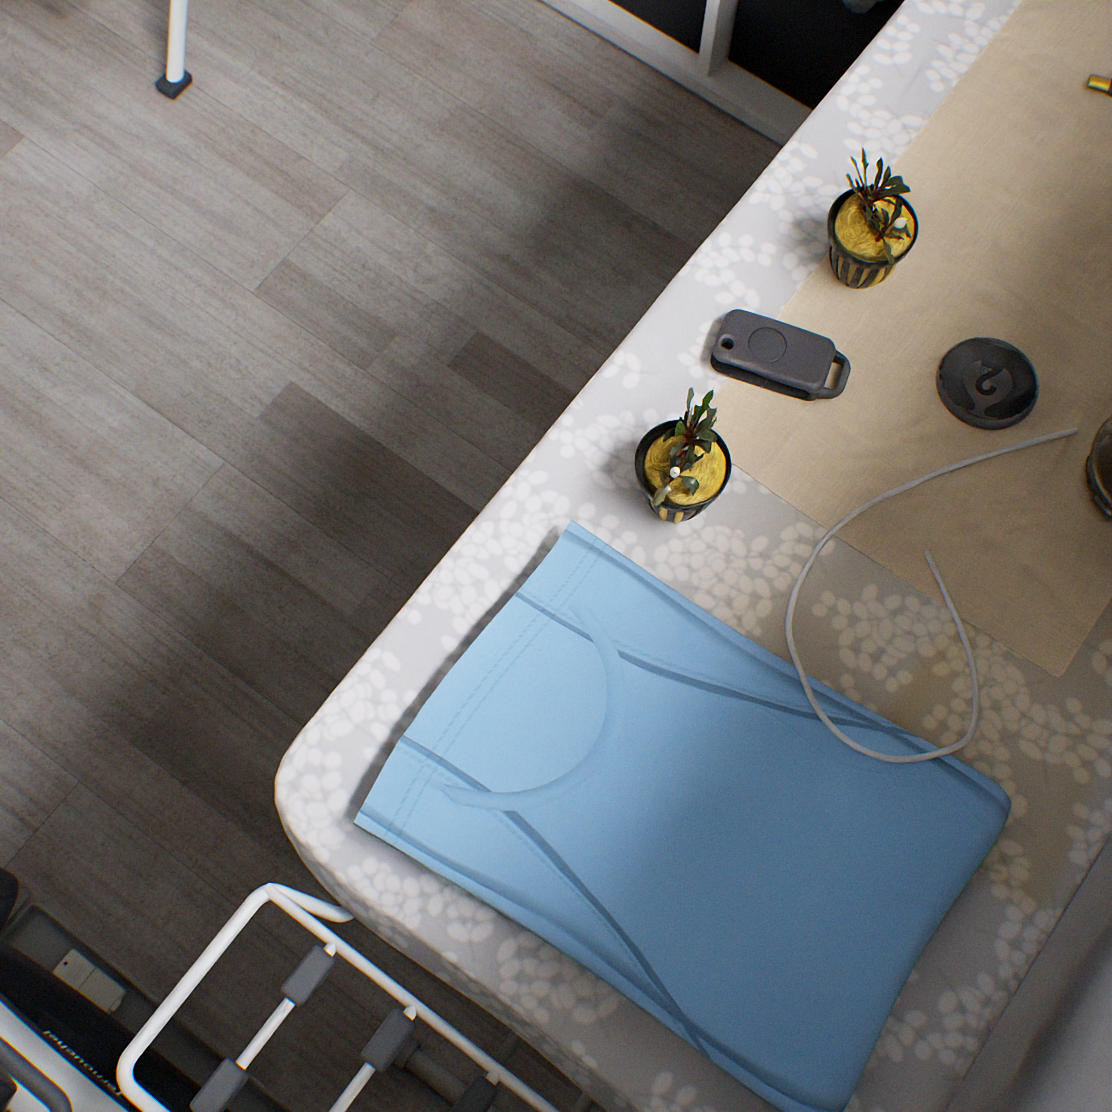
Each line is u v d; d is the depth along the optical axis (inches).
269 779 65.99
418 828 28.85
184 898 64.07
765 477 32.75
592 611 30.50
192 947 63.34
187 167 77.47
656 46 78.95
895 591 31.88
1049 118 36.34
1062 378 33.76
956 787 29.22
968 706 30.99
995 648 31.46
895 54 36.97
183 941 63.42
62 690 67.28
